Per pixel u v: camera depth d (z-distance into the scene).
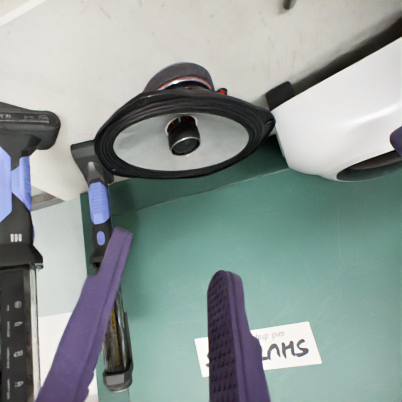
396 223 0.349
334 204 0.377
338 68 0.292
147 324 0.429
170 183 0.461
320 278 0.365
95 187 0.354
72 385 0.069
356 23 0.234
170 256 0.439
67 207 0.557
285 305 0.372
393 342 0.327
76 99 0.262
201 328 0.402
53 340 0.507
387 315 0.334
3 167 0.232
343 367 0.338
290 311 0.369
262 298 0.383
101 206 0.347
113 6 0.180
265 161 0.416
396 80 0.201
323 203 0.382
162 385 0.404
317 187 0.388
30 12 0.174
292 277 0.376
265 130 0.264
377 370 0.327
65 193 0.511
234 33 0.221
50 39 0.195
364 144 0.228
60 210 0.561
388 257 0.345
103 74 0.237
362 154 0.236
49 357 0.502
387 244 0.348
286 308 0.371
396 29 0.251
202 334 0.400
